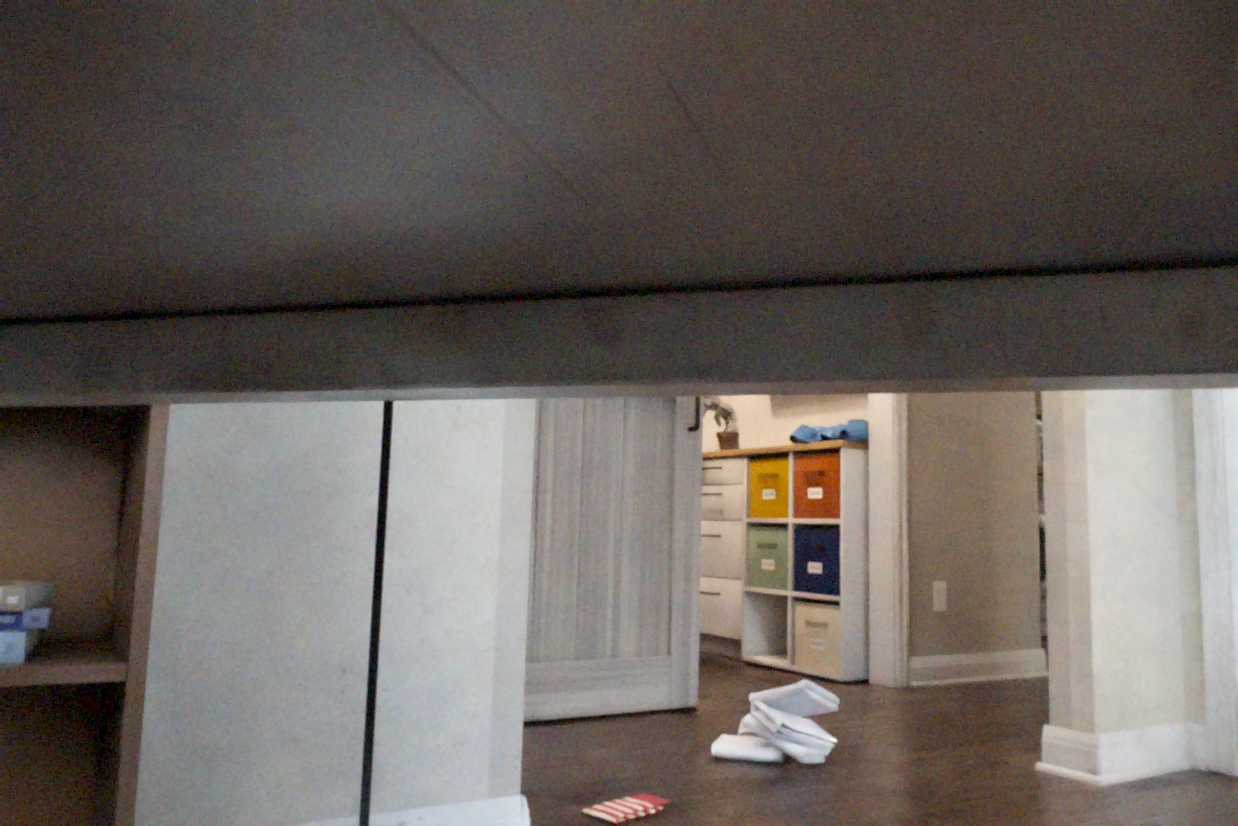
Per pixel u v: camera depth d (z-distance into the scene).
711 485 4.736
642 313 0.368
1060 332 0.321
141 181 0.268
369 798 0.445
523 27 0.180
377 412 1.571
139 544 1.105
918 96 0.203
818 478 3.902
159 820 1.353
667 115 0.216
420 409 1.610
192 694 1.390
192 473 1.416
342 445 1.536
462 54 0.191
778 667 3.999
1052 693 2.402
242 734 1.420
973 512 3.950
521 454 1.701
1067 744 2.343
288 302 0.413
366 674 1.524
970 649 3.866
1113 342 0.316
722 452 4.433
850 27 0.176
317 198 0.278
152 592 1.107
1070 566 2.392
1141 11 0.168
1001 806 2.056
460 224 0.299
